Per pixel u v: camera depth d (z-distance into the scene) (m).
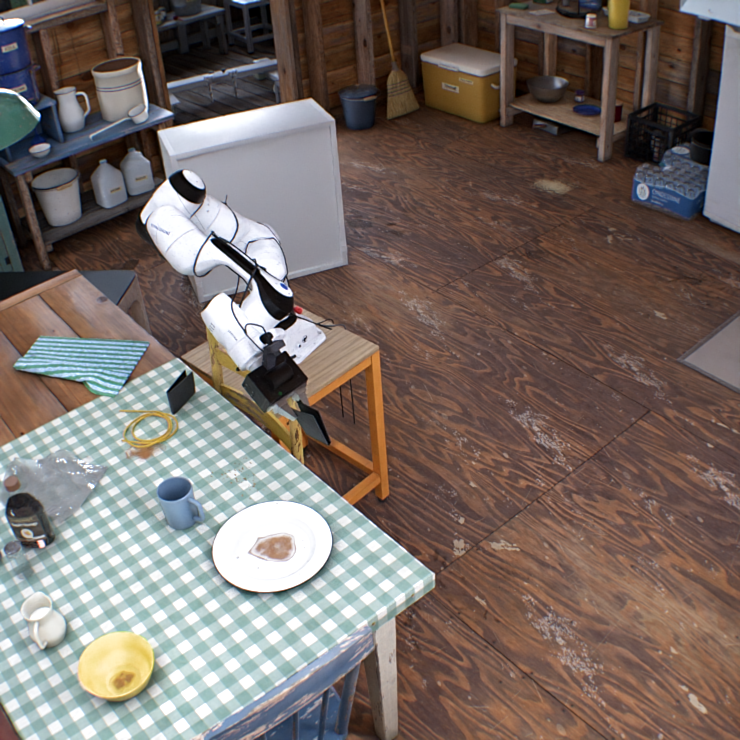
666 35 5.020
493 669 2.391
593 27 4.702
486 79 5.457
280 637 1.650
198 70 7.106
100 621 1.701
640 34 5.006
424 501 2.947
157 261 4.433
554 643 2.443
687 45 4.936
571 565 2.672
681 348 3.535
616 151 5.186
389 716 2.145
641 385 3.360
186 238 2.013
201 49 7.647
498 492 2.955
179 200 2.091
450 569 2.700
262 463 2.056
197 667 1.603
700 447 3.050
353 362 2.513
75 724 1.505
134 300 3.553
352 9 5.675
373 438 2.782
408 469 3.079
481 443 3.160
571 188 4.795
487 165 5.105
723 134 4.020
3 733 1.806
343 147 5.466
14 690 1.567
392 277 4.134
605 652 2.400
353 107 5.572
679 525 2.763
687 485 2.905
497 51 6.011
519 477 3.005
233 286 4.112
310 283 4.142
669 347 3.546
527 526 2.820
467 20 6.142
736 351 3.483
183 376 2.252
